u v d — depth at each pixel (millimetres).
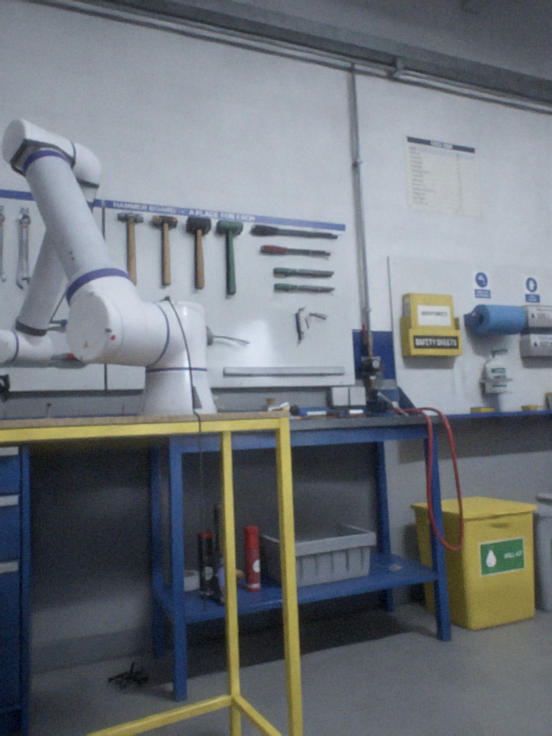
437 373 2948
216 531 2072
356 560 2273
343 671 2037
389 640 2302
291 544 1355
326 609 2588
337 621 2545
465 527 2381
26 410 2219
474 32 3332
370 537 2289
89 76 2455
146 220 2447
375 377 2763
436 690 1866
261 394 2591
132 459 2348
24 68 2357
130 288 1314
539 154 3422
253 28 2727
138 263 2414
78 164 1575
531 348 3103
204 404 1393
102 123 2454
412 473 2845
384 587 2190
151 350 1313
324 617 2580
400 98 3074
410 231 3003
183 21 2569
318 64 2901
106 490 2297
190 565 2389
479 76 3197
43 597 2170
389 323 2891
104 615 2244
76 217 1379
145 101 2537
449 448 2945
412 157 3057
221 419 1304
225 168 2646
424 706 1767
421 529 2640
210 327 2502
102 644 2224
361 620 2545
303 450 2638
